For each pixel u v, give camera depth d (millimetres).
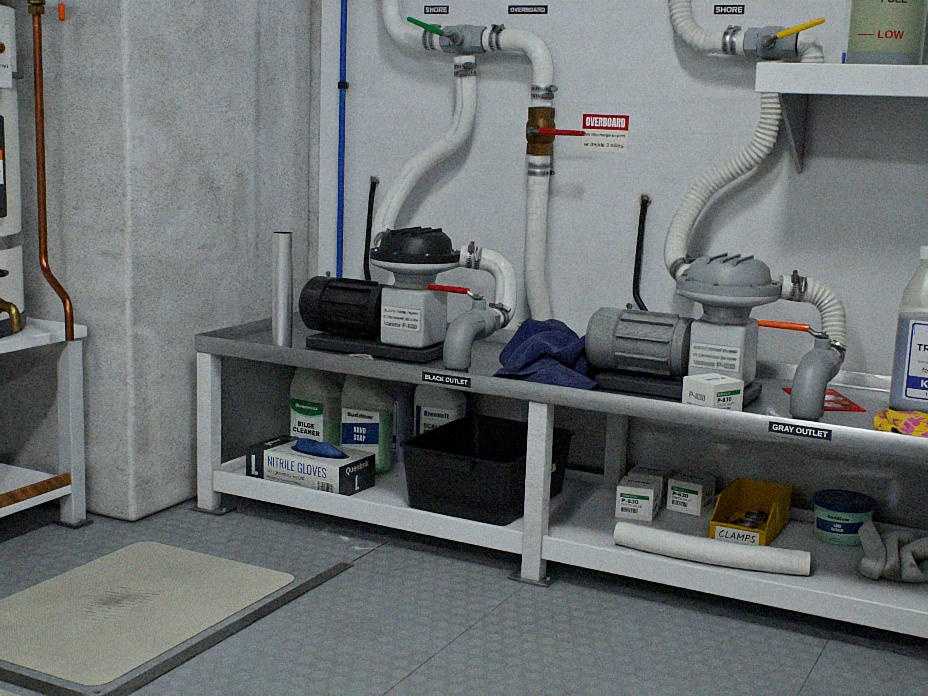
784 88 2112
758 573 2185
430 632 2051
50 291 2520
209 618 2070
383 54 2776
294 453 2568
